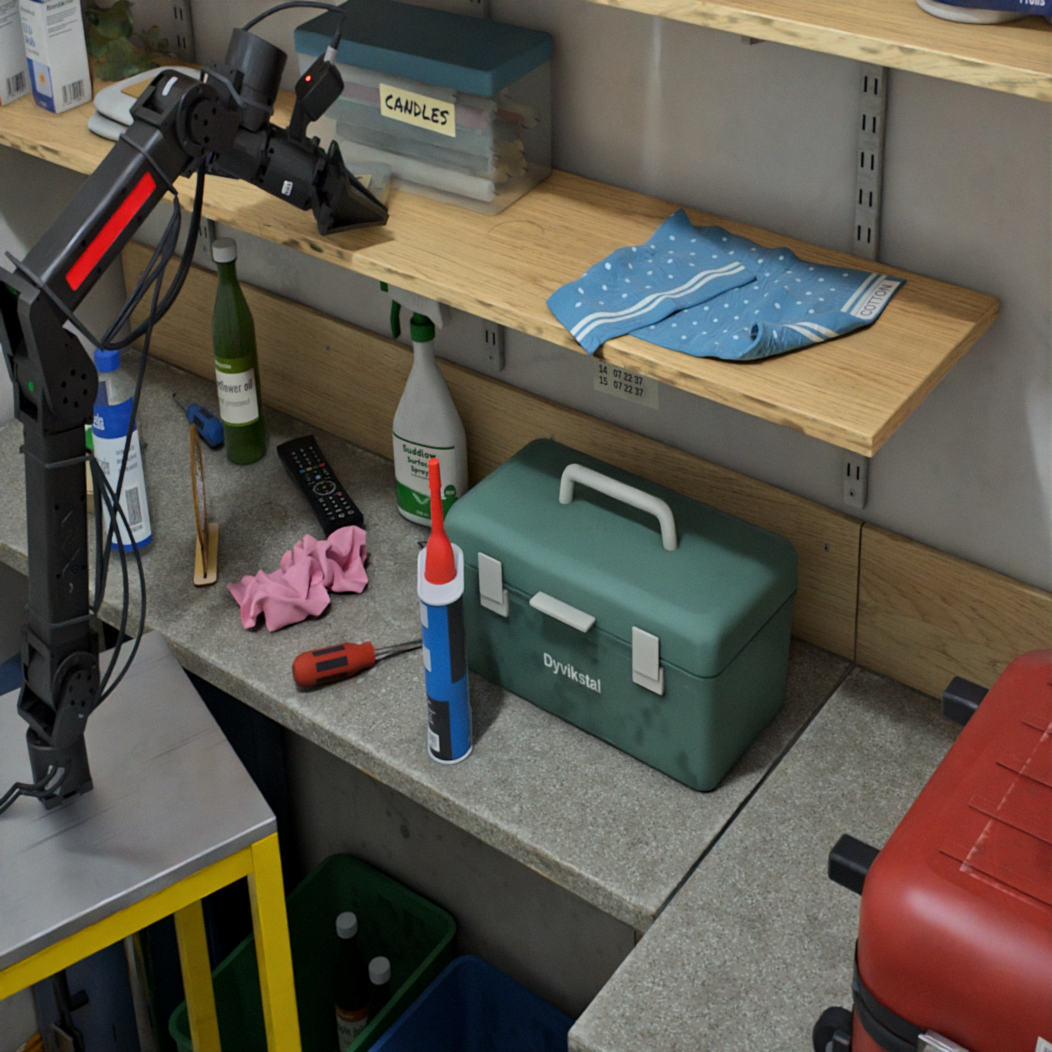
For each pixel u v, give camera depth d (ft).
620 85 6.436
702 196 6.365
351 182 6.137
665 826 5.915
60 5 7.302
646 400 6.854
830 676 6.519
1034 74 4.350
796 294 5.728
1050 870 4.518
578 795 6.059
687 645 5.790
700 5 4.908
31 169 8.163
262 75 5.829
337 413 8.040
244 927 9.112
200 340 8.525
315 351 7.993
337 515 7.400
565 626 6.171
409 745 6.314
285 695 6.578
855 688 6.456
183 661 6.901
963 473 6.046
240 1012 8.702
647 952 5.465
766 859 5.768
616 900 5.694
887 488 6.271
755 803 5.986
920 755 6.144
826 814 5.926
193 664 6.861
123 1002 8.488
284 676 6.671
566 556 6.119
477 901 8.677
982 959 4.370
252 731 8.844
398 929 9.009
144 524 7.322
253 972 8.733
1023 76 4.370
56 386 5.480
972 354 5.868
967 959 4.392
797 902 5.607
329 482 7.609
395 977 9.154
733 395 5.298
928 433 6.083
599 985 8.278
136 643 5.885
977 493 6.037
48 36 7.298
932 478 6.134
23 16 7.366
